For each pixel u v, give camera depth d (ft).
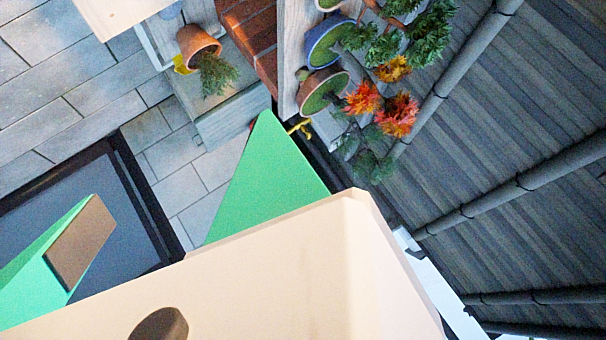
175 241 8.174
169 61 7.597
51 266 0.448
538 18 3.139
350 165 8.405
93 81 7.553
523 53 3.406
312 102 4.388
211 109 7.340
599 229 3.716
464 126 4.631
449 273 7.114
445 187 5.689
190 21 5.068
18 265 0.439
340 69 4.249
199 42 4.874
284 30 3.342
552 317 5.096
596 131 3.210
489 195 4.798
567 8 2.887
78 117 8.135
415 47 2.475
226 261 0.167
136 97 8.672
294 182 0.284
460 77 4.221
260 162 0.346
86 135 8.764
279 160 0.329
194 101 7.434
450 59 4.230
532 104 3.622
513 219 4.750
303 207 0.230
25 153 8.132
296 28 3.412
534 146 3.847
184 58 4.941
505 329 6.212
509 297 5.618
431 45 2.467
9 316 0.394
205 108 7.359
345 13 3.676
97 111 8.327
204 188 8.502
